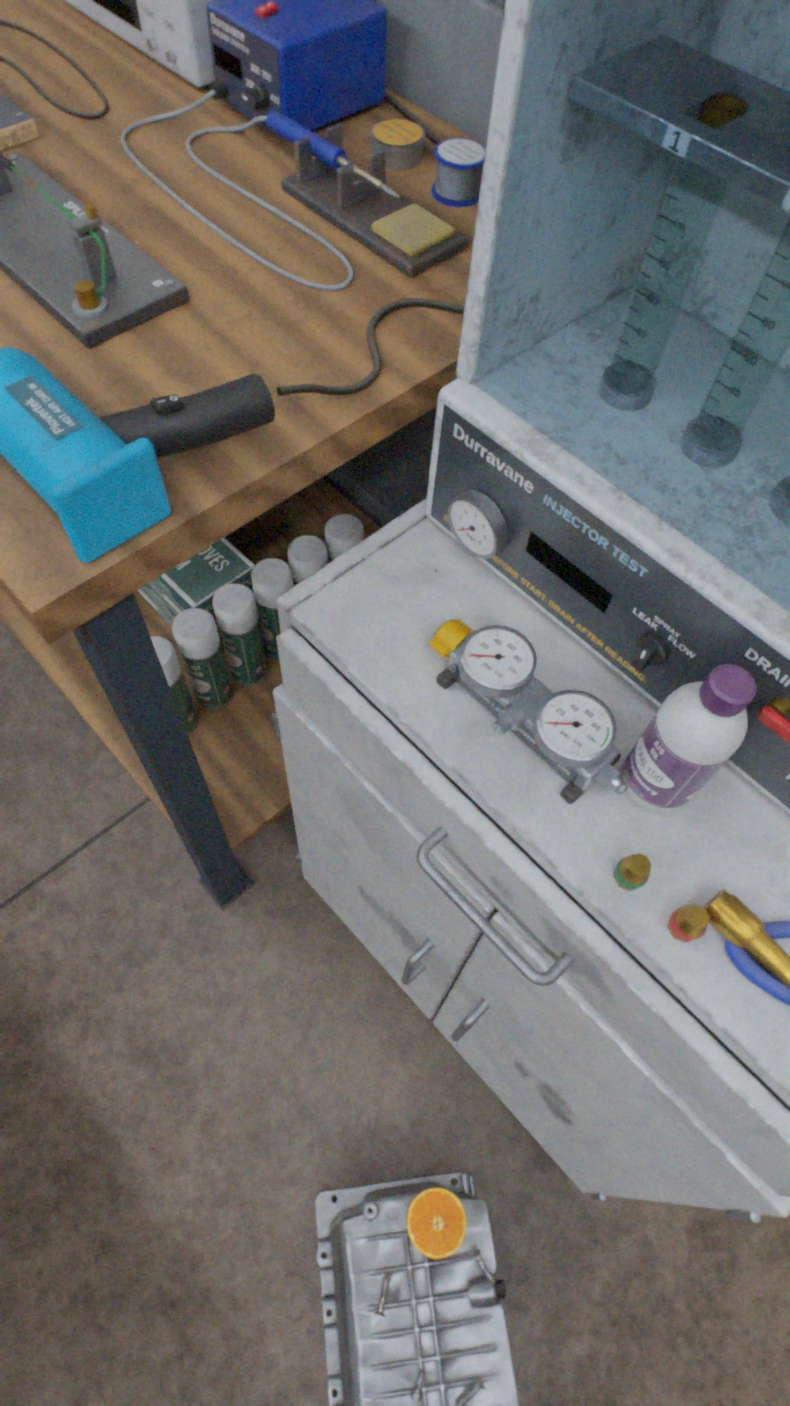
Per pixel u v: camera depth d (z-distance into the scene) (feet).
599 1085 2.488
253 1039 4.152
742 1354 3.578
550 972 2.016
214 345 2.347
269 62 2.709
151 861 4.603
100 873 4.558
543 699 2.041
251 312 2.429
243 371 2.295
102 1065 4.066
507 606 2.323
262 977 4.307
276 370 2.302
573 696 1.997
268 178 2.802
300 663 2.291
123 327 2.344
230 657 4.292
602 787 2.047
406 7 2.927
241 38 2.742
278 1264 3.681
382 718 2.198
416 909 2.921
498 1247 3.744
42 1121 3.933
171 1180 3.829
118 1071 4.055
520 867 2.000
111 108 3.002
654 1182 2.665
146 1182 3.822
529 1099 3.368
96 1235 3.711
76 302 2.321
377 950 3.996
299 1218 3.772
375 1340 3.044
